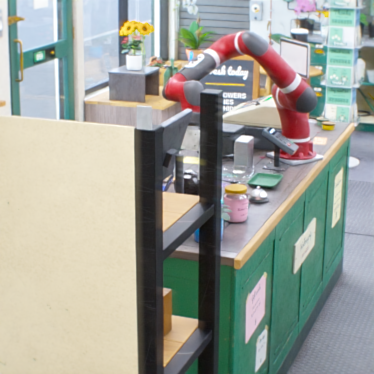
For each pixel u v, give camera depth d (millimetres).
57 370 1774
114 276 1660
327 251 4844
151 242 1610
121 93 7583
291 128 4254
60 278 1704
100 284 1676
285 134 4281
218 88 7493
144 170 1573
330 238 4885
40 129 1624
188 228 1782
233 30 9362
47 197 1661
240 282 3213
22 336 1780
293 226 3965
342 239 5235
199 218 1839
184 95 3638
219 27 9414
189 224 1798
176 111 7765
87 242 1659
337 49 7292
